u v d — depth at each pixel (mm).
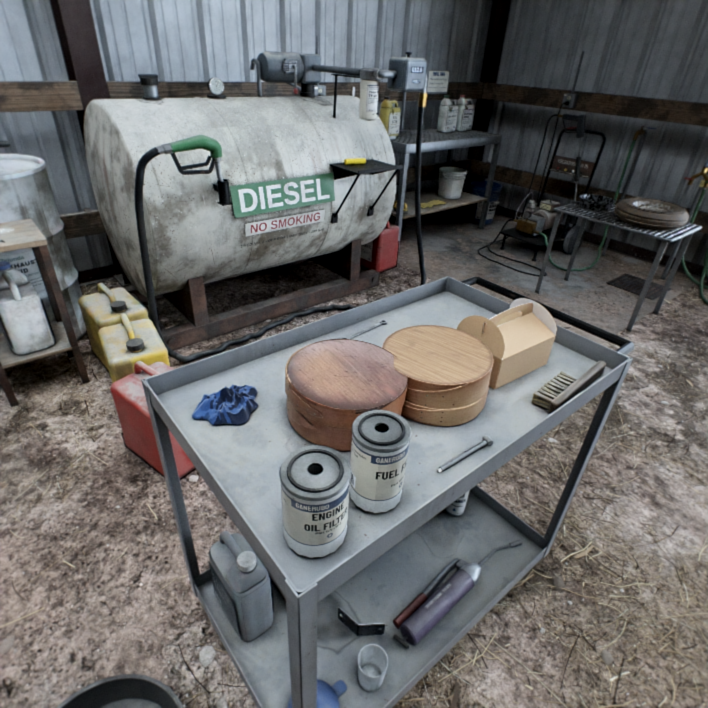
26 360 2088
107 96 2692
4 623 1353
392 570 1400
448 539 1498
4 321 2007
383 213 2997
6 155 2431
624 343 1169
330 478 626
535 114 4454
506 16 4350
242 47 3249
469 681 1278
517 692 1261
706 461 2032
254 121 2407
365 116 2445
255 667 1166
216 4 3008
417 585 1364
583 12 3917
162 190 2096
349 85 3639
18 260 2235
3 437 1973
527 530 1508
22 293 2045
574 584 1528
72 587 1449
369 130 2784
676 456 2050
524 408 985
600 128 4059
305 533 638
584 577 1551
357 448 686
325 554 668
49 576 1476
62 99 2570
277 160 2417
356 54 3780
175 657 1297
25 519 1645
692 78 3483
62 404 2166
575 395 1005
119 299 2354
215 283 3311
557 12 4043
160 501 1734
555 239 3980
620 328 3015
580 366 1130
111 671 1262
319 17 3468
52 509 1684
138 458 1907
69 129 2819
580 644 1372
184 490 1781
